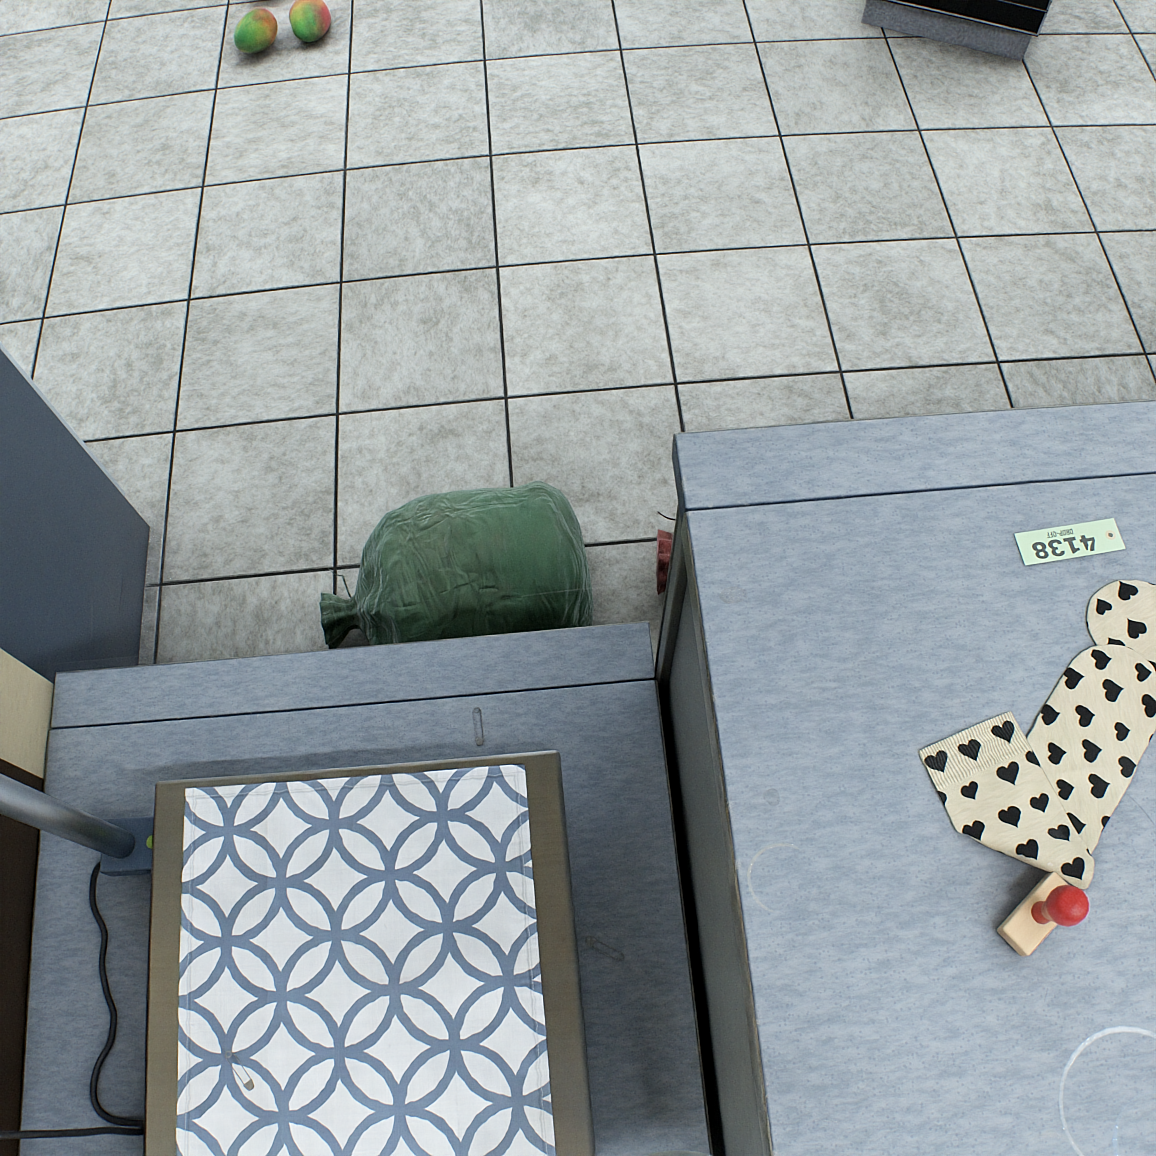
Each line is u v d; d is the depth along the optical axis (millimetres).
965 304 2035
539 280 2069
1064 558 799
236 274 2094
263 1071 958
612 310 2035
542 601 1557
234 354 2012
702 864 1021
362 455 1912
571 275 2073
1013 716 749
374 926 1015
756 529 815
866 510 820
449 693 1204
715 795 880
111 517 1692
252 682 1213
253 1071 959
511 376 1976
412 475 1893
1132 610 780
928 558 803
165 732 1189
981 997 672
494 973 996
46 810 904
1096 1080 648
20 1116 1020
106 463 1917
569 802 1152
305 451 1918
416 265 2091
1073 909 626
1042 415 855
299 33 2334
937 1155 633
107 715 1198
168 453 1923
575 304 2043
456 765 1081
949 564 801
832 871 709
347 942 1008
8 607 1330
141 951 1089
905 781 733
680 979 1074
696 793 1023
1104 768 731
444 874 1035
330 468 1902
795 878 708
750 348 1995
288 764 1173
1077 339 2000
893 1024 667
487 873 1035
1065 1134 635
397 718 1193
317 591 1804
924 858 711
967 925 692
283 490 1886
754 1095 780
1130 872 702
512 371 1981
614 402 1949
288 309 2053
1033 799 721
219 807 1064
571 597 1574
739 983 820
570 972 996
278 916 1019
